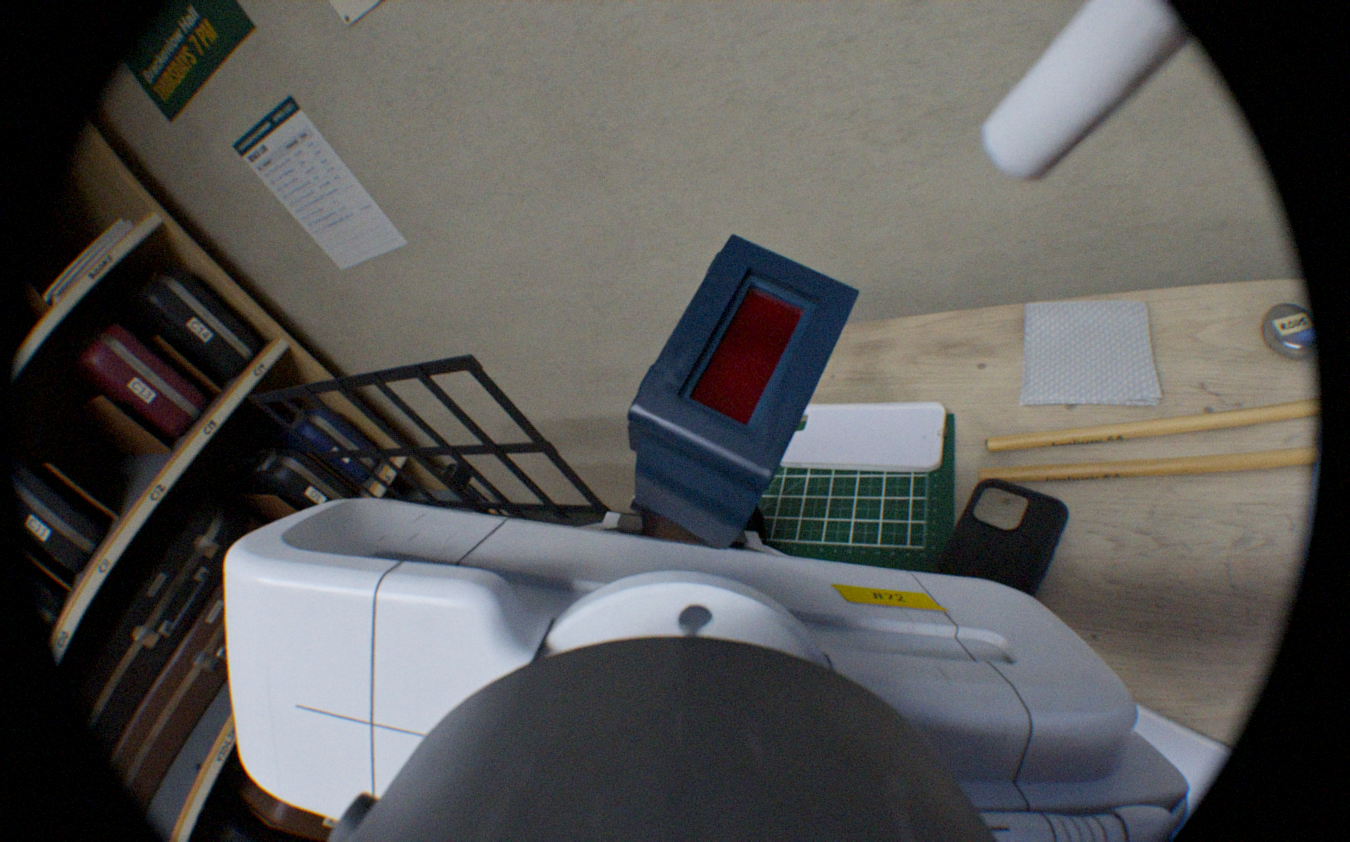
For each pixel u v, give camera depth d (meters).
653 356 0.980
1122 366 0.498
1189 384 0.464
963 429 0.545
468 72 0.666
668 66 0.598
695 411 0.118
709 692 0.052
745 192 0.692
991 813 0.083
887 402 0.607
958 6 0.471
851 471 0.566
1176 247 0.564
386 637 0.092
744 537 0.200
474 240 0.890
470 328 1.073
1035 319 0.570
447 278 0.980
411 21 0.629
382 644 0.092
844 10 0.505
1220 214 0.516
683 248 0.785
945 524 0.487
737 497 0.123
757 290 0.134
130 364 0.955
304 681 0.093
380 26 0.643
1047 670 0.107
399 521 0.145
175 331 1.043
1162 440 0.446
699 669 0.056
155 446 1.032
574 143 0.706
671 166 0.694
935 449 0.536
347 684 0.093
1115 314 0.533
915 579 0.152
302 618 0.092
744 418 0.123
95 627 1.004
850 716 0.054
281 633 0.092
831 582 0.143
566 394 1.151
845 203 0.664
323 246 1.007
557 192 0.773
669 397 0.119
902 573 0.156
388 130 0.766
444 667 0.092
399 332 1.156
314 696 0.094
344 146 0.810
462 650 0.092
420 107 0.723
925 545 0.483
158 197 1.034
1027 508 0.451
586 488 0.622
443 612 0.091
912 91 0.544
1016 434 0.502
